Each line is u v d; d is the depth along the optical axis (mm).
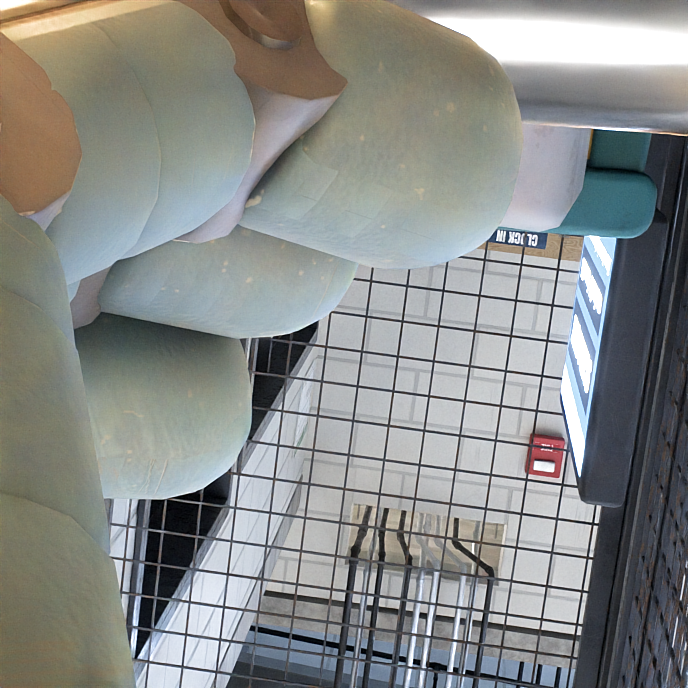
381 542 6027
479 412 6167
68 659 52
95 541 59
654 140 1518
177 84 76
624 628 1916
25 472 55
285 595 6398
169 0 80
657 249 1367
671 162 2164
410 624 6336
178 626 3430
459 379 6151
